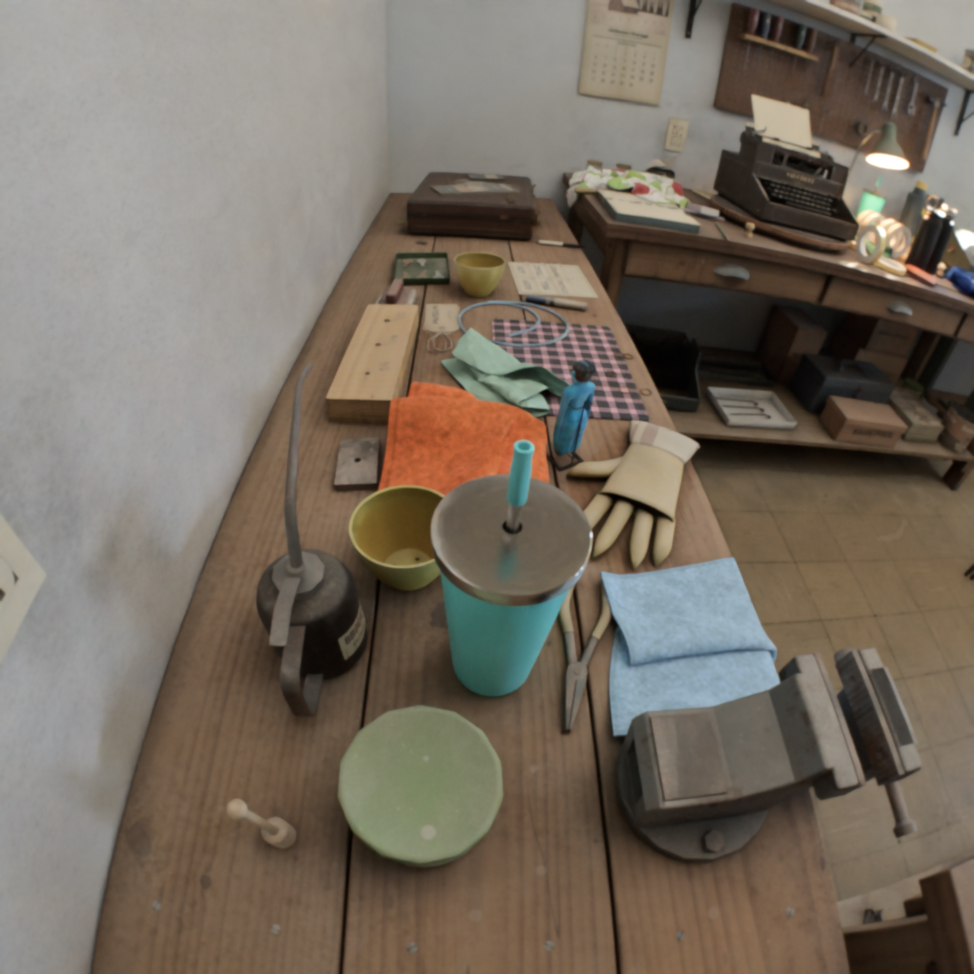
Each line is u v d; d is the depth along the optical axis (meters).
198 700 0.406
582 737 0.403
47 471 0.279
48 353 0.270
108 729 0.333
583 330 0.902
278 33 0.532
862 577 1.478
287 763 0.376
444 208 1.219
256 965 0.265
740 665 0.447
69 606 0.301
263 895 0.302
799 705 0.296
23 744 0.240
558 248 1.248
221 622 0.464
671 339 1.769
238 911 0.291
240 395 0.602
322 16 0.685
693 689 0.430
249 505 0.573
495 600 0.293
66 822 0.265
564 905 0.309
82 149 0.259
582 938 0.292
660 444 0.643
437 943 0.289
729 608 0.493
